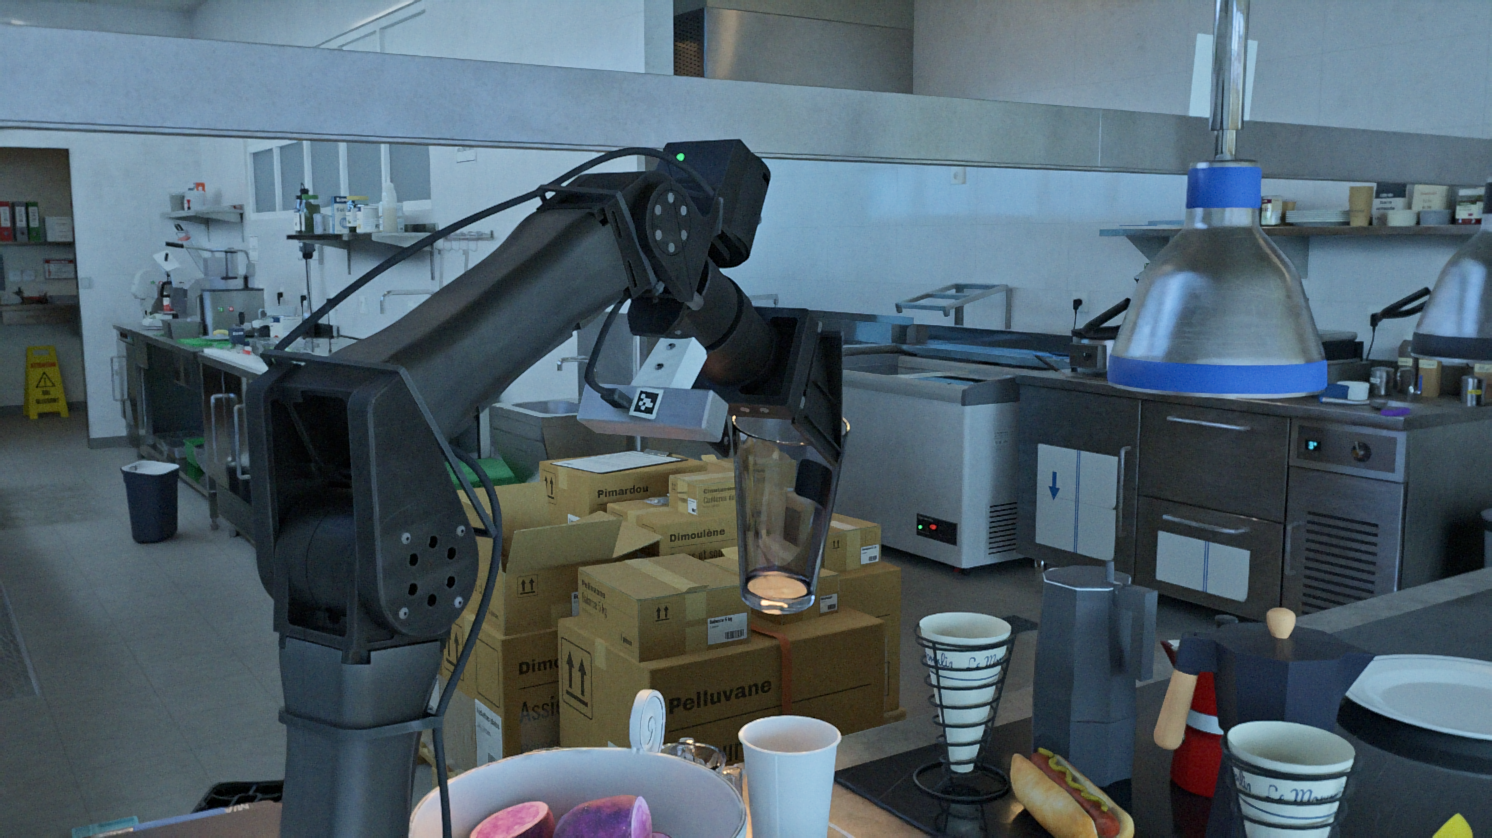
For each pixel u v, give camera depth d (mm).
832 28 6349
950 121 1248
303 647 601
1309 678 1039
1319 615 1843
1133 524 4797
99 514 6898
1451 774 1282
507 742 2961
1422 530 4015
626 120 1060
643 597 2606
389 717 604
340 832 594
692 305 772
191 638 4739
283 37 7192
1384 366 4648
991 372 6094
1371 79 4636
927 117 1232
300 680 603
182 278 8900
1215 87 1086
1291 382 1043
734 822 909
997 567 5747
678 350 809
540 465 3715
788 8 6200
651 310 795
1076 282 5853
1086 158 1354
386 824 609
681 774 973
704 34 5986
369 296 6272
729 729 2692
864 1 6438
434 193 5440
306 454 637
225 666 4426
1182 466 4594
